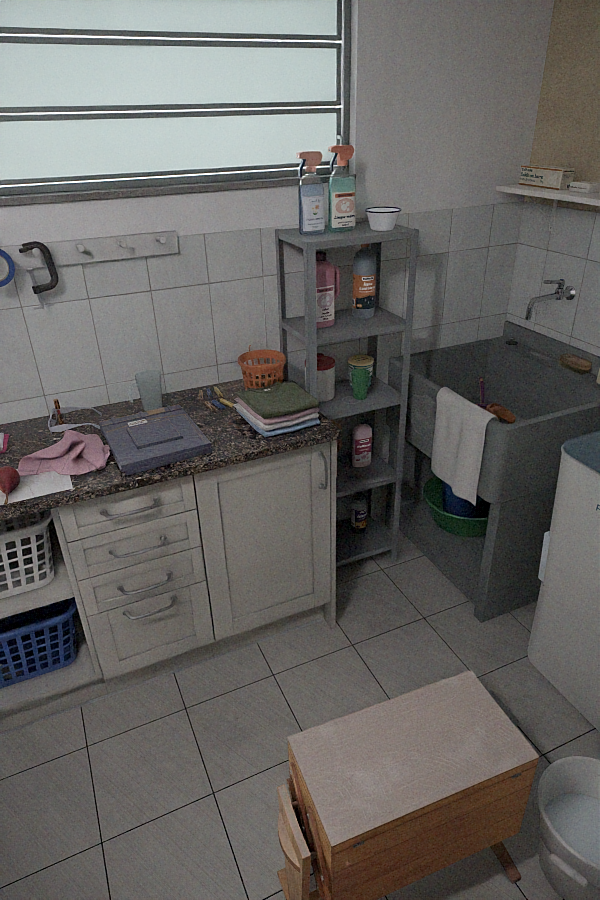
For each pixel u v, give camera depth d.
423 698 1.487
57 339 1.998
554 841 1.512
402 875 1.366
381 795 1.280
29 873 1.679
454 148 2.292
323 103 2.072
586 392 2.303
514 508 2.193
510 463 2.073
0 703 1.959
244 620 2.197
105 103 1.819
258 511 2.011
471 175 2.373
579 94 2.189
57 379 2.055
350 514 2.910
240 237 2.100
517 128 2.366
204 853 1.711
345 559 2.642
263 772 1.912
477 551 2.623
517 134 2.378
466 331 2.706
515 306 2.701
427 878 1.644
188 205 1.987
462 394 2.810
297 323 2.243
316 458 2.004
